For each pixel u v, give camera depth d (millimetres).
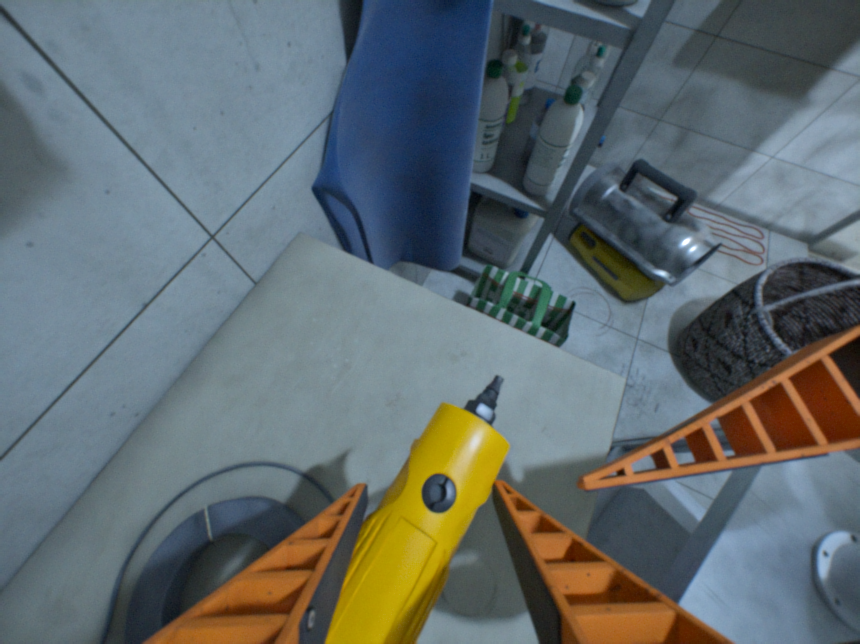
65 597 318
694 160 1468
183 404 392
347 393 405
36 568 326
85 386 312
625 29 531
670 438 125
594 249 1348
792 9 1010
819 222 1451
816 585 472
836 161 1258
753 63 1141
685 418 1201
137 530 341
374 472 371
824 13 991
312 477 367
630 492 908
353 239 651
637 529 836
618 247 1248
